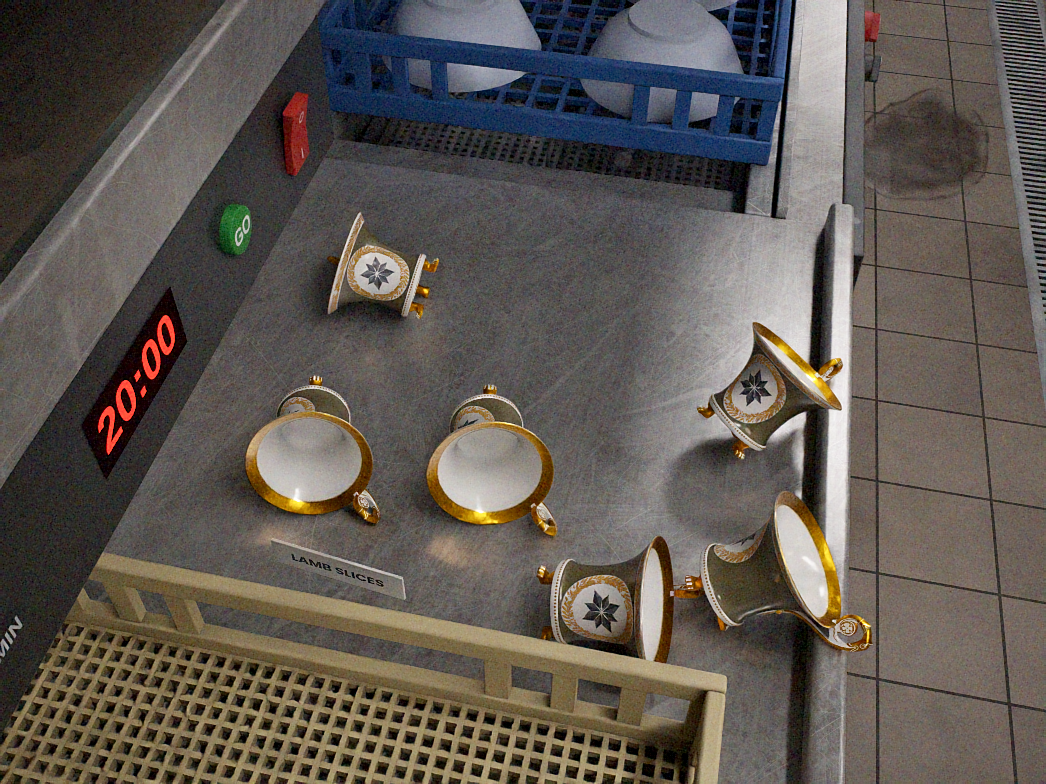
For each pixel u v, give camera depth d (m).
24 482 0.384
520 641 0.667
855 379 2.142
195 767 0.716
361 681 0.742
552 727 0.720
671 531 0.841
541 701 0.715
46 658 0.770
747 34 1.512
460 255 1.060
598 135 1.172
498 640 0.667
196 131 0.453
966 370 2.157
